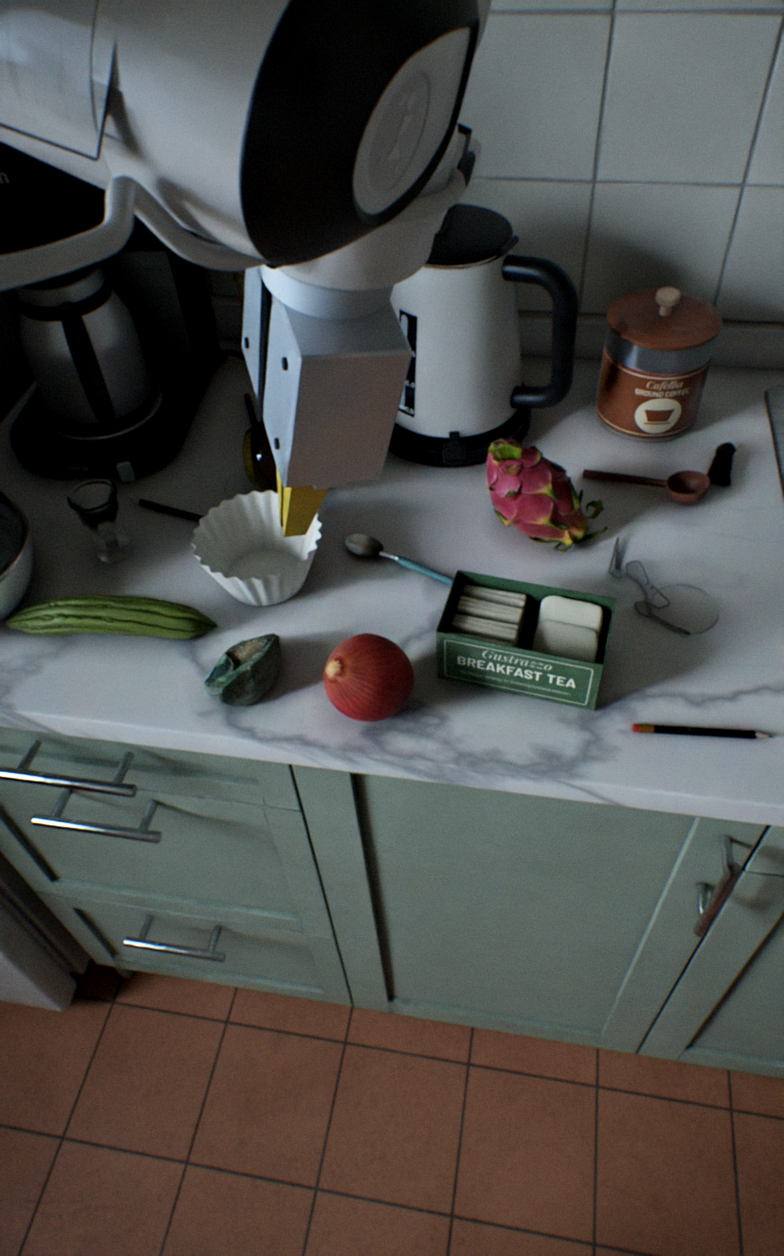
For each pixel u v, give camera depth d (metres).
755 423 0.956
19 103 0.237
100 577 0.840
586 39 0.823
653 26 0.806
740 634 0.757
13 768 0.815
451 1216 1.230
